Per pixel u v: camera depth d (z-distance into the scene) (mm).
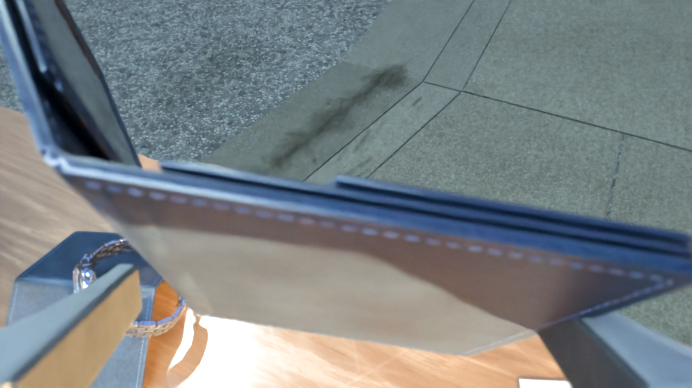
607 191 1457
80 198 528
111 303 110
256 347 417
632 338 92
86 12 2196
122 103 1777
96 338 103
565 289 85
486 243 70
